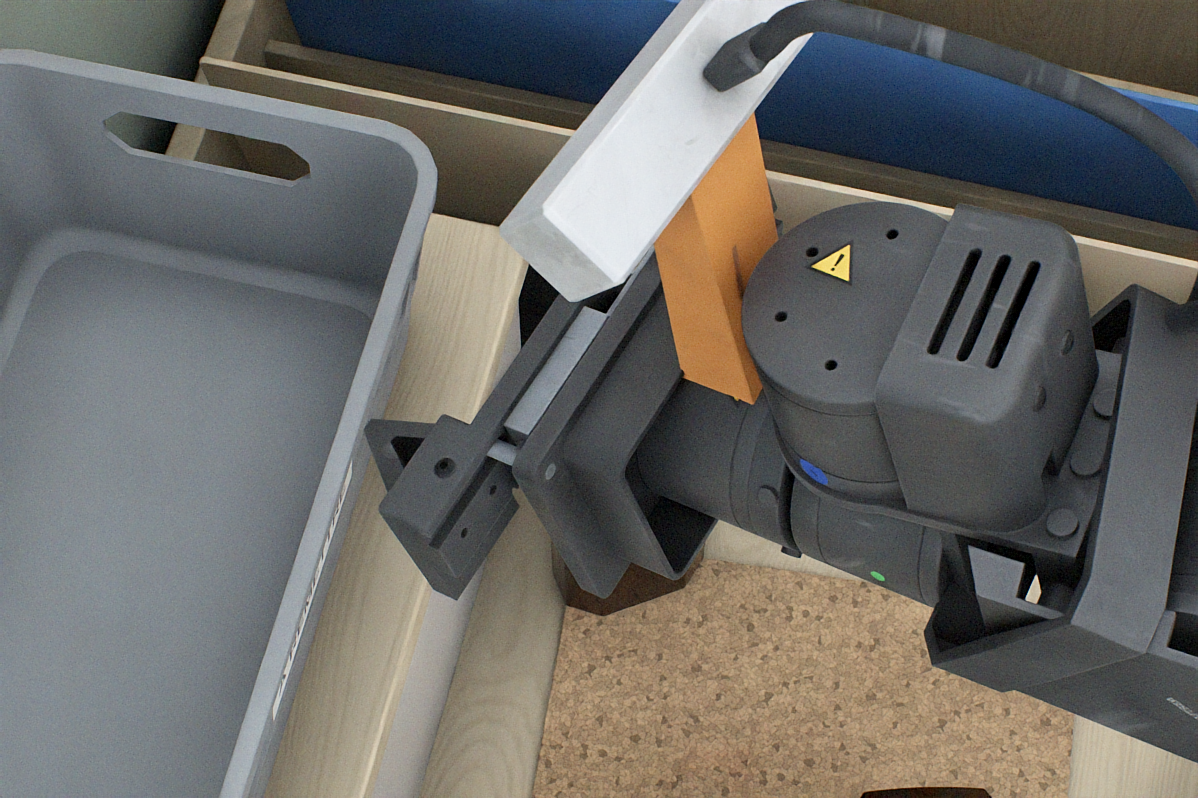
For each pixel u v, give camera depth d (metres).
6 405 0.863
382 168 0.818
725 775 0.971
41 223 0.885
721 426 0.610
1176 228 1.164
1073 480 0.557
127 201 0.871
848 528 0.596
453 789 0.969
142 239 0.889
